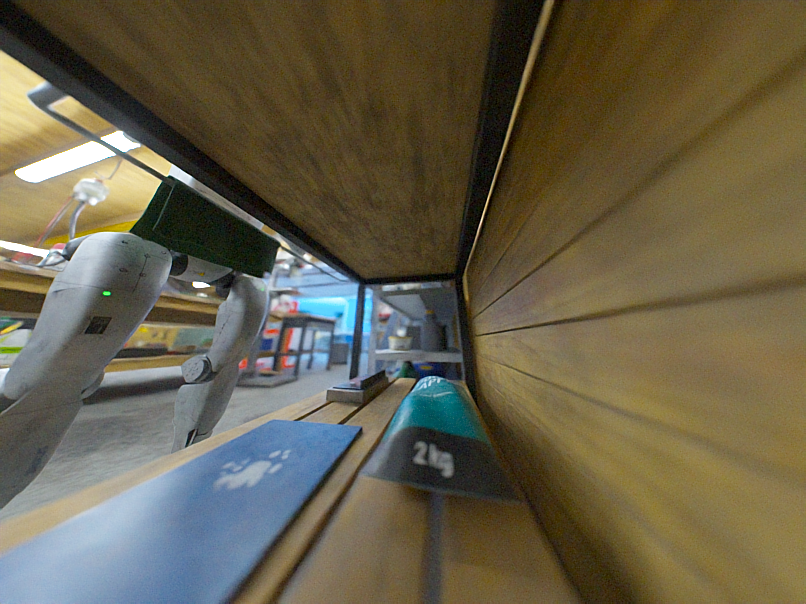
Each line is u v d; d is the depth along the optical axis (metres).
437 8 0.170
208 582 0.107
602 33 0.127
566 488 0.205
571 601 0.105
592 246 0.149
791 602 0.070
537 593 0.108
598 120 0.135
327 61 0.202
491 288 0.446
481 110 0.232
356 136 0.276
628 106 0.114
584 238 0.156
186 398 0.442
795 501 0.067
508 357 0.360
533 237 0.237
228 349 0.473
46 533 0.134
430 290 0.894
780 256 0.067
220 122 0.259
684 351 0.095
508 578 0.115
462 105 0.239
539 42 0.195
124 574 0.111
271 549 0.130
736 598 0.084
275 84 0.220
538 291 0.235
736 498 0.082
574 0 0.148
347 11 0.171
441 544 0.310
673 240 0.098
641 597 0.128
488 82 0.199
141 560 0.118
